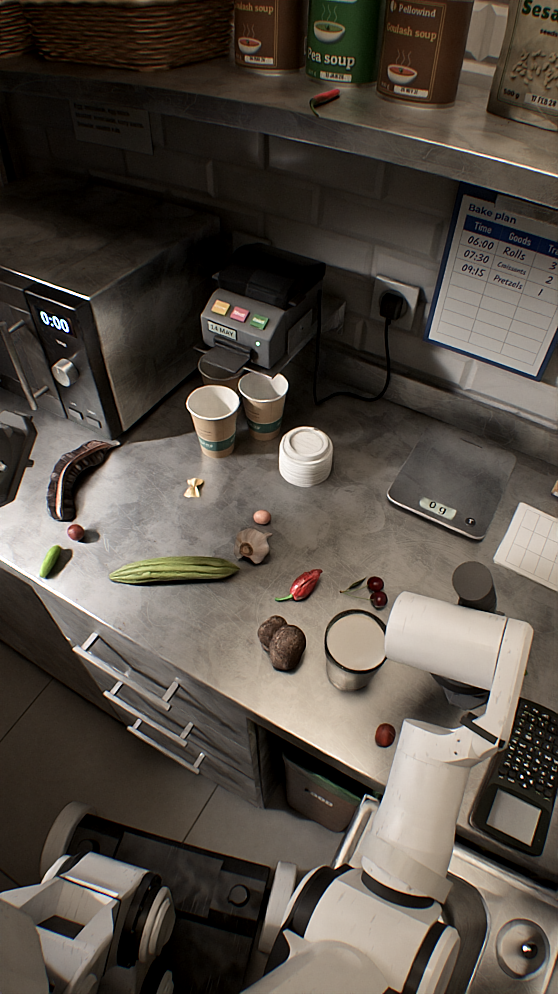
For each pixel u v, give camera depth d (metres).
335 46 0.605
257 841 1.378
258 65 0.661
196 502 0.936
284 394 0.963
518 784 0.655
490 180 0.514
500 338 0.919
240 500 0.945
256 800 1.236
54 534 0.877
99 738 1.517
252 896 1.126
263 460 1.008
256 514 0.902
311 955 0.360
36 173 1.120
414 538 0.915
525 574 0.877
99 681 1.158
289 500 0.951
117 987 0.861
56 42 0.674
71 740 1.506
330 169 0.881
